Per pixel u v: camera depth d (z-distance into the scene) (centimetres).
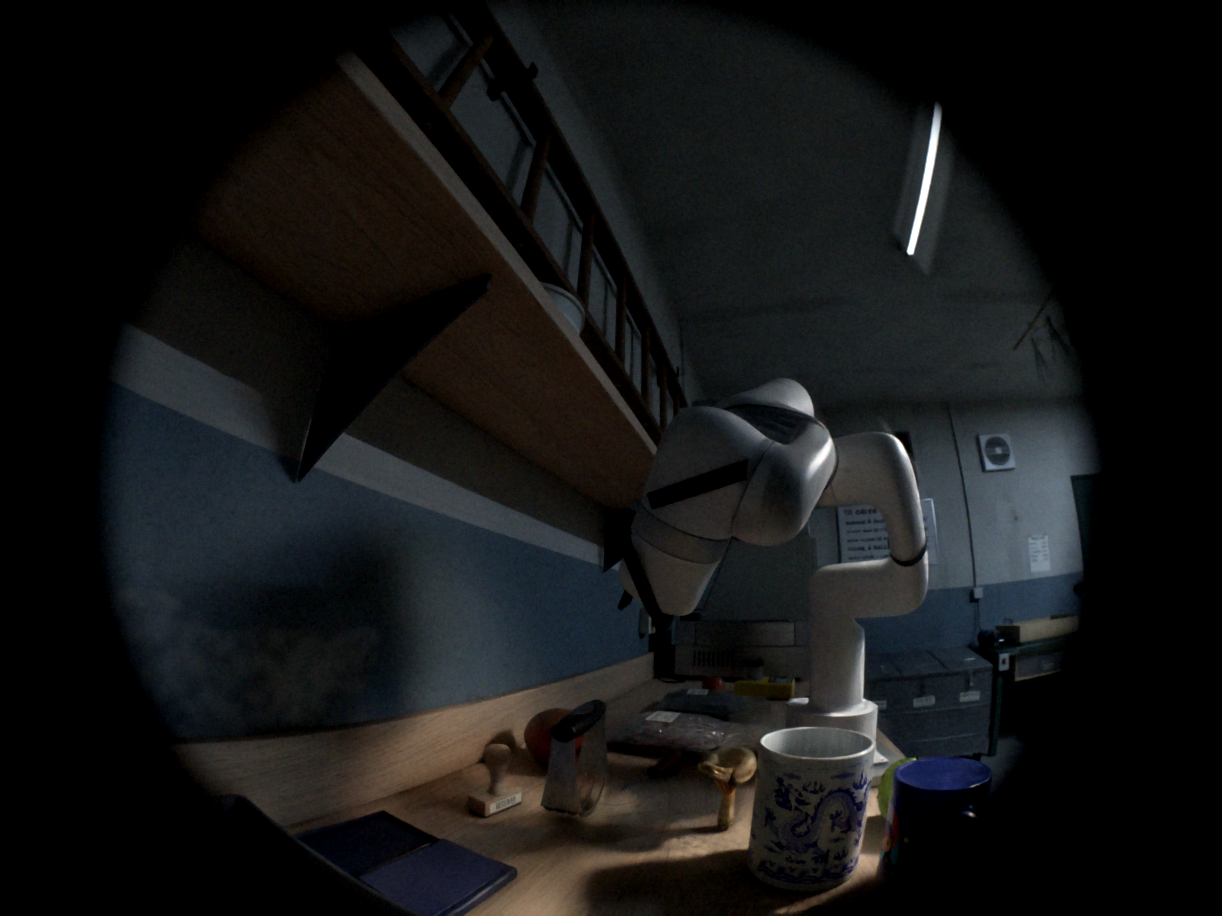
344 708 36.6
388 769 37.7
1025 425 265.3
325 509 37.8
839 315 226.9
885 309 213.7
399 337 33.8
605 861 29.6
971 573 261.2
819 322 236.3
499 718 57.8
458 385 49.9
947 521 279.6
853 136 119.0
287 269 29.1
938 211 139.9
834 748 32.1
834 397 322.4
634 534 33.0
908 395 302.8
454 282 32.6
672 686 122.7
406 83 37.1
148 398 21.6
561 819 37.6
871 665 245.0
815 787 25.0
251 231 24.2
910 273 182.0
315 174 20.8
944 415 299.6
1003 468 264.3
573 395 51.5
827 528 317.8
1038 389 252.4
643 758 58.5
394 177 22.2
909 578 44.3
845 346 255.4
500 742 57.2
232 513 28.6
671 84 113.5
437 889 21.4
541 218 85.0
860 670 49.9
